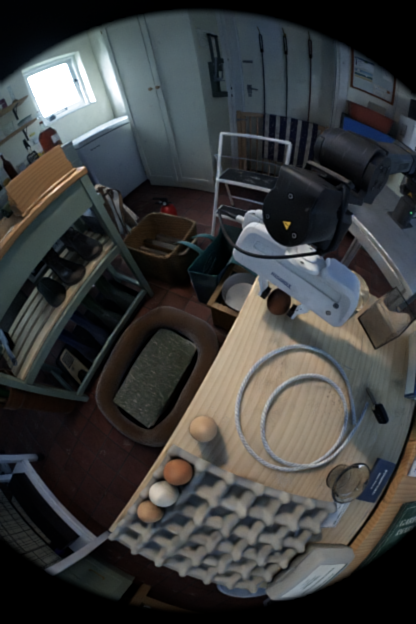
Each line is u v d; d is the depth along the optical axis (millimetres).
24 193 385
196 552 166
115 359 961
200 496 219
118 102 1340
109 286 1181
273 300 325
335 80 531
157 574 419
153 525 186
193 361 1048
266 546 158
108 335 1149
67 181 479
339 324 251
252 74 861
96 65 777
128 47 458
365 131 580
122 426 847
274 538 164
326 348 320
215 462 263
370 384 274
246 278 995
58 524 425
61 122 1090
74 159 1151
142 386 932
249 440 273
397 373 268
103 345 1154
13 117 603
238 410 291
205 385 323
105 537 507
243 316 369
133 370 977
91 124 1398
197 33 354
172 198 1762
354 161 113
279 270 273
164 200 1197
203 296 1131
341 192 130
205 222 1535
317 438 255
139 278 1082
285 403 292
